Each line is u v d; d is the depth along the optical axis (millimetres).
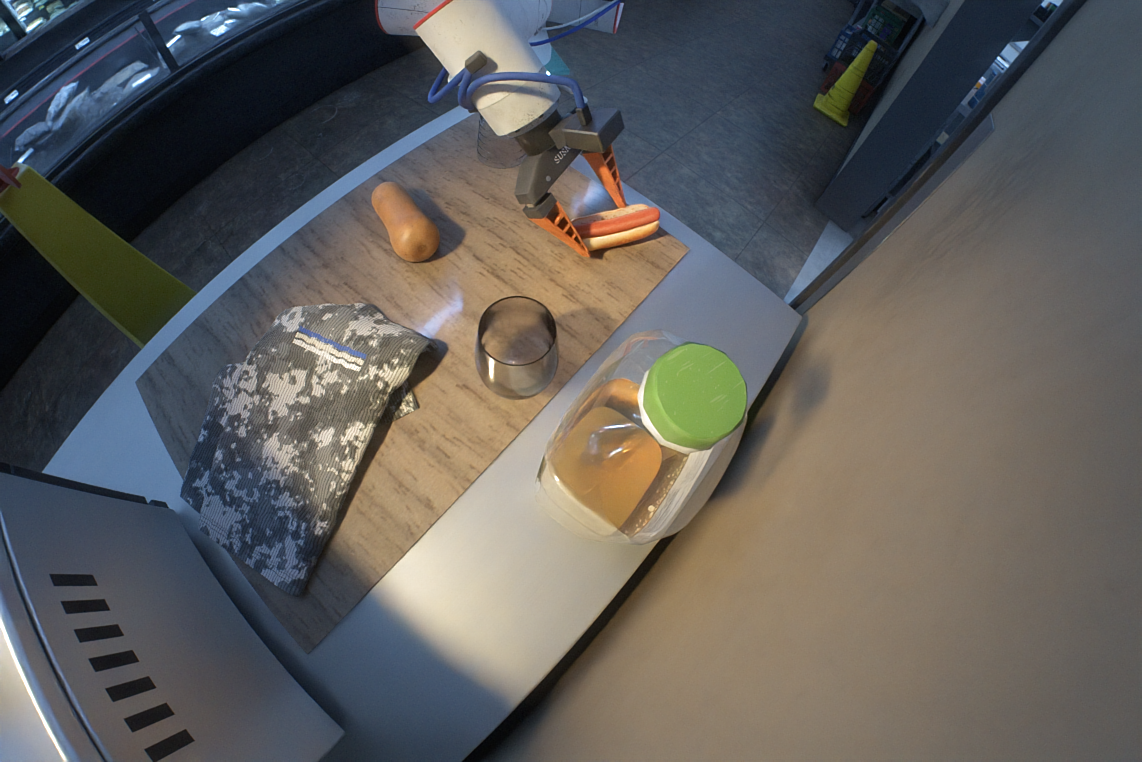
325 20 1548
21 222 385
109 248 593
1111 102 108
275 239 499
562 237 468
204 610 268
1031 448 104
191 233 1523
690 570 342
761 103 2285
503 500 406
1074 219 124
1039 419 106
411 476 402
